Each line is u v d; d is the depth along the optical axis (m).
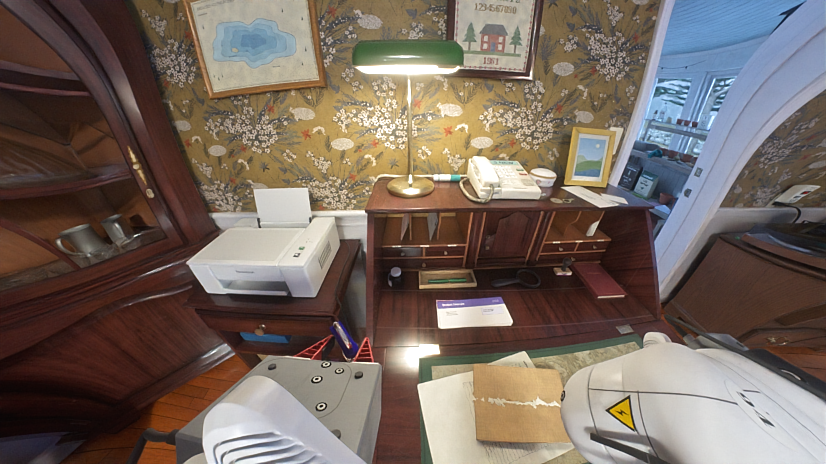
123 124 0.516
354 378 0.141
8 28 0.490
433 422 0.377
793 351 0.978
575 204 0.588
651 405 0.080
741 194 0.927
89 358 0.583
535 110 0.732
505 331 0.553
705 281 1.061
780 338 0.859
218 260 0.586
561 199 0.619
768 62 0.712
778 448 0.061
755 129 0.748
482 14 0.573
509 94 0.705
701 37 1.627
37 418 0.556
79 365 0.571
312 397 0.119
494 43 0.615
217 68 0.611
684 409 0.070
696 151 8.166
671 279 1.270
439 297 0.662
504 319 0.582
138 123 0.556
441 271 0.743
